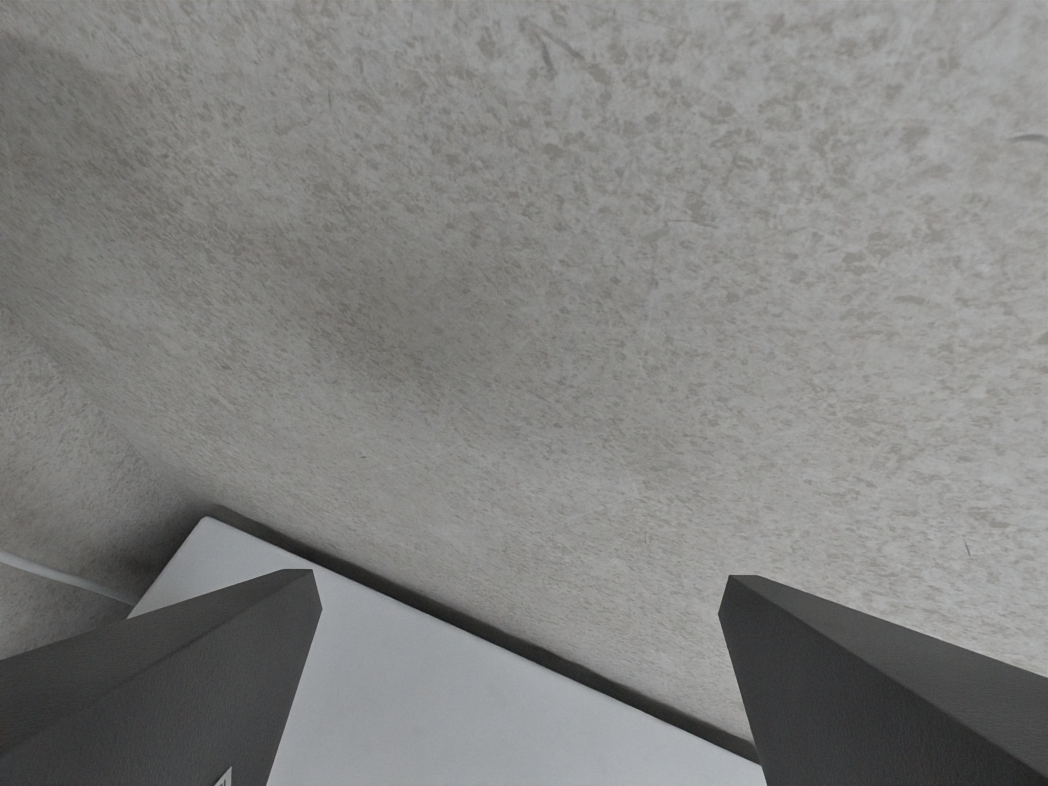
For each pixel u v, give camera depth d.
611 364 0.210
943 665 0.069
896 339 0.160
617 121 0.144
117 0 0.173
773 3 0.115
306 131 0.183
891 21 0.111
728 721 0.480
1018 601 0.224
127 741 0.062
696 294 0.174
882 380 0.172
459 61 0.148
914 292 0.148
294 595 0.107
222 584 0.515
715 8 0.119
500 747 0.465
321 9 0.151
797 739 0.087
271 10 0.157
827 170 0.134
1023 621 0.233
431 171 0.176
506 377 0.240
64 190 0.260
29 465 0.447
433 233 0.195
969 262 0.138
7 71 0.215
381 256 0.214
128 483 0.543
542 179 0.164
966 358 0.157
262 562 0.526
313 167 0.193
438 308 0.224
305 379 0.309
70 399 0.459
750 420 0.205
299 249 0.229
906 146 0.125
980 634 0.250
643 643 0.418
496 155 0.164
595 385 0.223
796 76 0.123
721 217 0.152
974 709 0.058
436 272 0.209
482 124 0.158
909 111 0.120
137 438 0.511
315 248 0.224
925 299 0.149
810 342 0.171
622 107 0.141
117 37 0.184
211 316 0.296
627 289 0.182
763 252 0.155
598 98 0.141
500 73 0.146
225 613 0.086
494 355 0.232
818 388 0.183
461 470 0.320
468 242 0.192
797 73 0.122
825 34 0.116
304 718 0.469
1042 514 0.187
